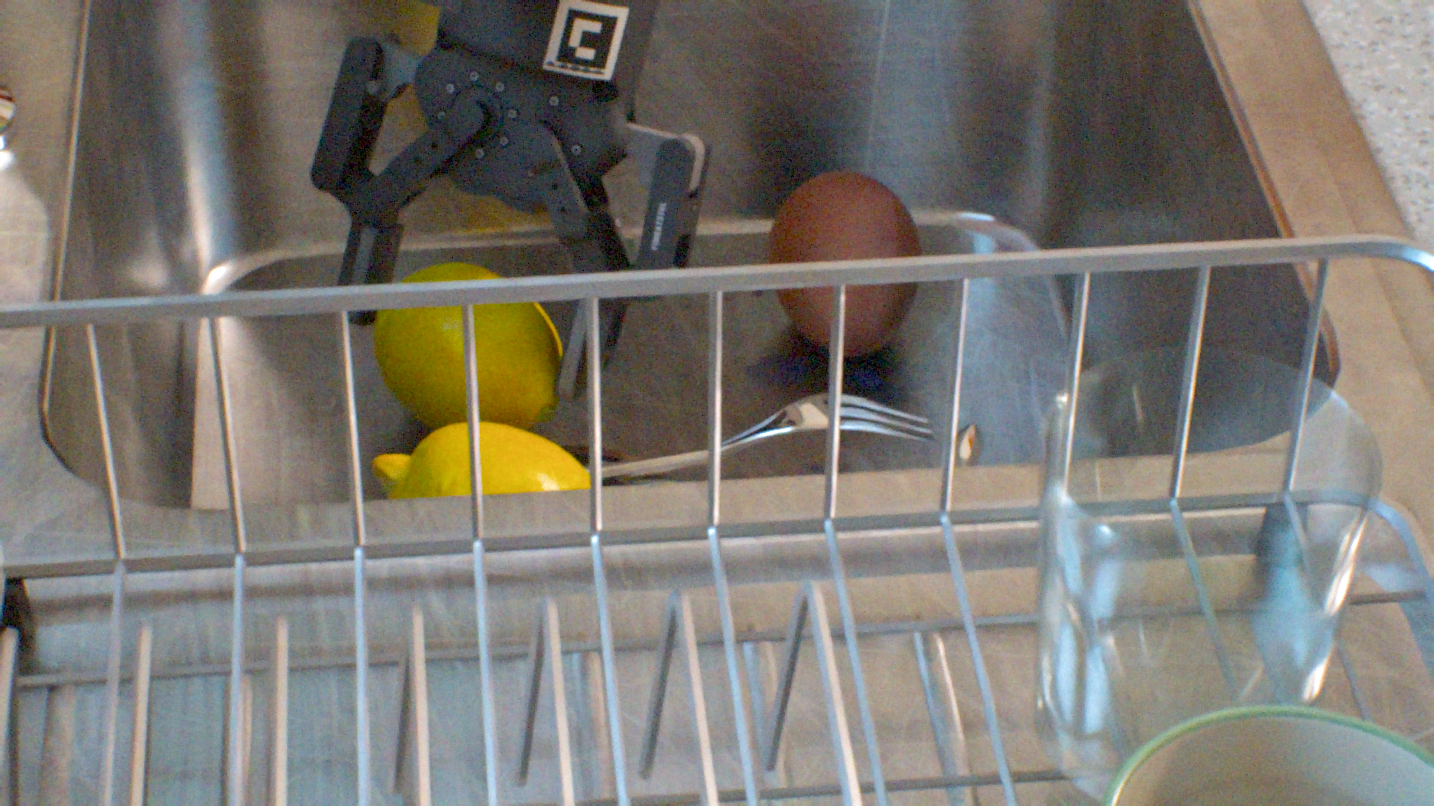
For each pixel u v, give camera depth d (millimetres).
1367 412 888
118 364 1032
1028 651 819
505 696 804
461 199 1254
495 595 833
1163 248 782
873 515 826
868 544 844
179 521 846
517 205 1123
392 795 746
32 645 817
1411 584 837
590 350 783
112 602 825
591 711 796
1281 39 1039
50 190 965
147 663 686
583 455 1158
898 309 1182
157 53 1175
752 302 1234
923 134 1258
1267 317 974
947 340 1216
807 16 1222
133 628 822
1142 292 1122
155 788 778
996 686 809
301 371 1197
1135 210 1131
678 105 1239
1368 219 959
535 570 836
